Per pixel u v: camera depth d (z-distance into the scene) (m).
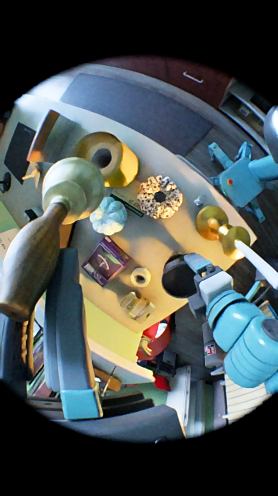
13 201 0.444
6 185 0.408
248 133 0.716
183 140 0.931
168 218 0.343
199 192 0.303
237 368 0.086
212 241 0.337
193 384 2.317
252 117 0.527
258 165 0.568
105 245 0.366
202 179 0.290
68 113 0.271
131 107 0.872
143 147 0.290
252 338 0.087
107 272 0.396
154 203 0.321
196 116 0.803
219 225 0.251
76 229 0.411
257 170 0.610
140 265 0.405
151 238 0.370
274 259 1.042
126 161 0.226
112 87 0.780
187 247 0.357
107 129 0.283
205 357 1.105
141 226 0.365
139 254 0.394
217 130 0.817
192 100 0.736
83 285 0.490
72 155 0.231
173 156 0.285
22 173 0.381
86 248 0.427
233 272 1.247
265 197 0.917
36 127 0.300
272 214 0.946
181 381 1.754
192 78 0.447
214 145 0.713
